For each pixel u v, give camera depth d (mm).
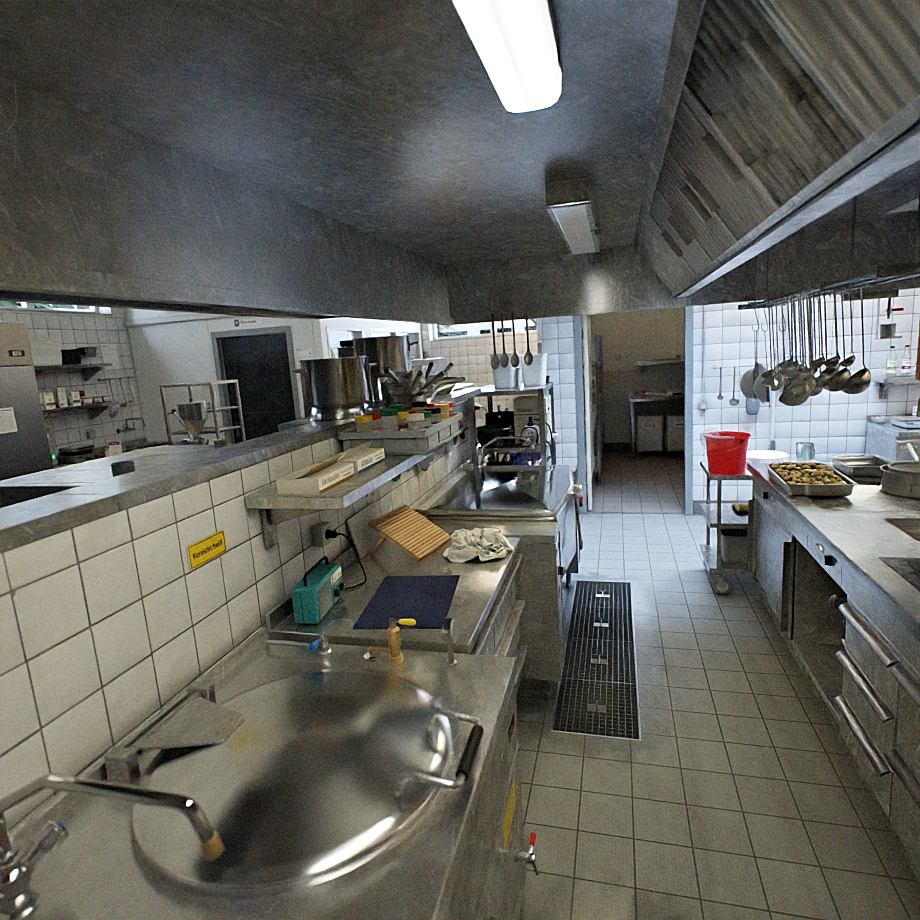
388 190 2217
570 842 2109
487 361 9588
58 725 1247
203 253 1769
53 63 1158
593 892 1912
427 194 2310
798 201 1226
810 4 801
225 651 1777
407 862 1028
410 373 3454
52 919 966
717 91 1237
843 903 1820
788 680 2988
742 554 4003
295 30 1100
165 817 1122
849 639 2215
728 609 3794
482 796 1260
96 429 6659
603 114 1612
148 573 1493
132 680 1437
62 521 1259
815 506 2762
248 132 1570
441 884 981
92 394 6617
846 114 890
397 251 3353
